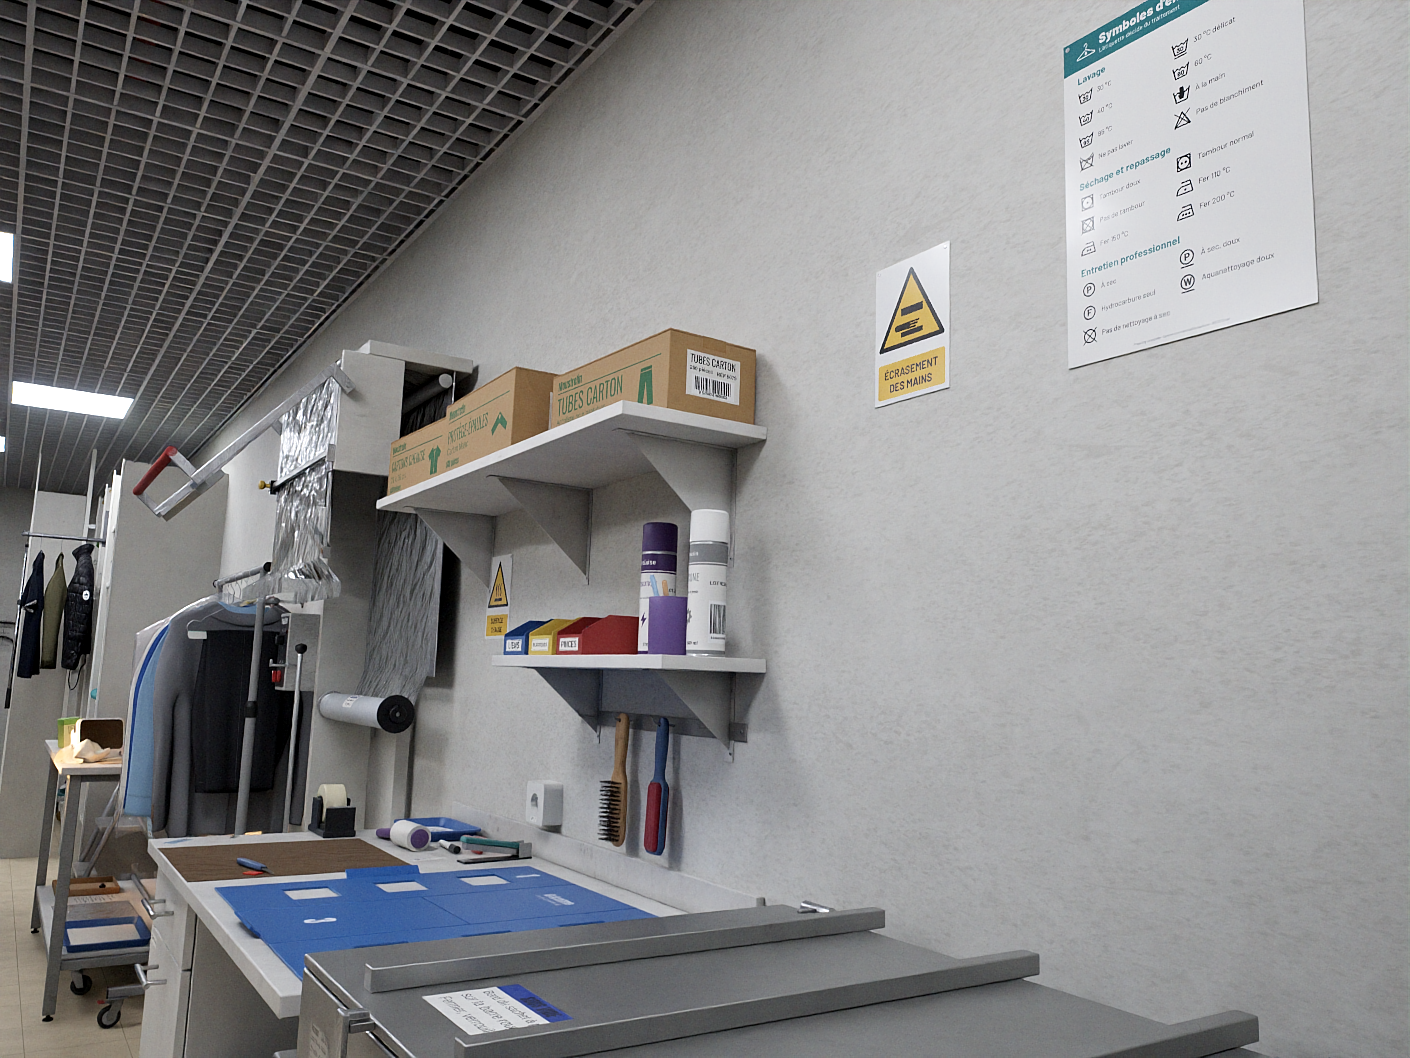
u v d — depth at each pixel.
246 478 5.938
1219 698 1.106
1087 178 1.315
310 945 1.528
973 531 1.413
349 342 4.319
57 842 7.715
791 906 1.643
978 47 1.500
